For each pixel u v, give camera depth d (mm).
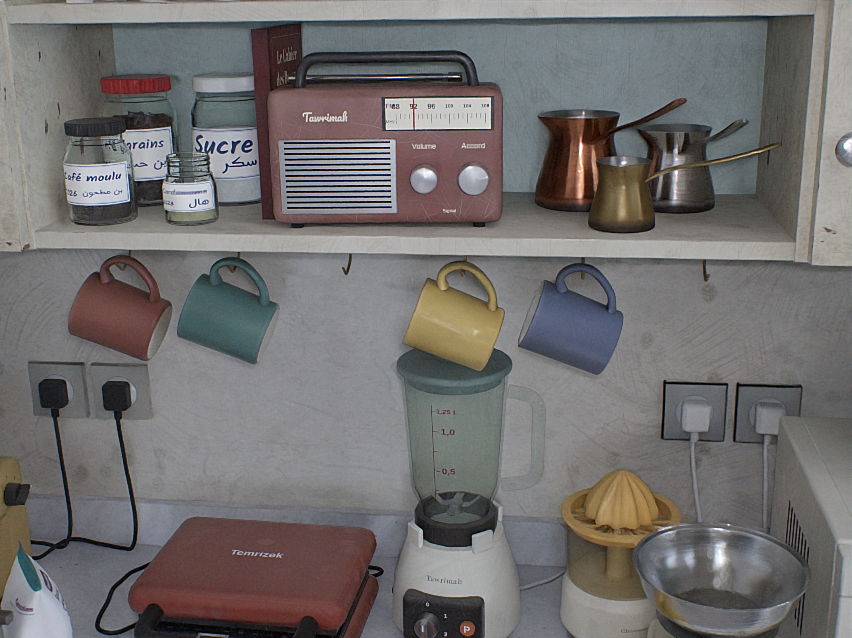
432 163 1162
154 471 1612
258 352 1234
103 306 1238
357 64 1367
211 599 1282
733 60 1307
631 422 1492
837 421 1350
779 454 1365
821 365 1435
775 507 1383
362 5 1089
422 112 1145
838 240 1070
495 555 1348
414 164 1163
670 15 1054
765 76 1297
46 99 1226
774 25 1245
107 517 1624
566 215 1243
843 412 1449
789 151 1140
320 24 1359
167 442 1595
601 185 1158
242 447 1581
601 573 1388
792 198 1118
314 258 1484
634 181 1141
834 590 1069
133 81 1283
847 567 1039
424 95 1143
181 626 1322
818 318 1418
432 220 1182
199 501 1611
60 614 1238
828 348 1427
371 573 1542
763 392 1443
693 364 1457
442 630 1328
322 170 1166
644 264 1427
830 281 1402
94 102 1348
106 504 1618
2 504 1468
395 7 1085
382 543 1576
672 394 1461
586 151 1247
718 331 1440
